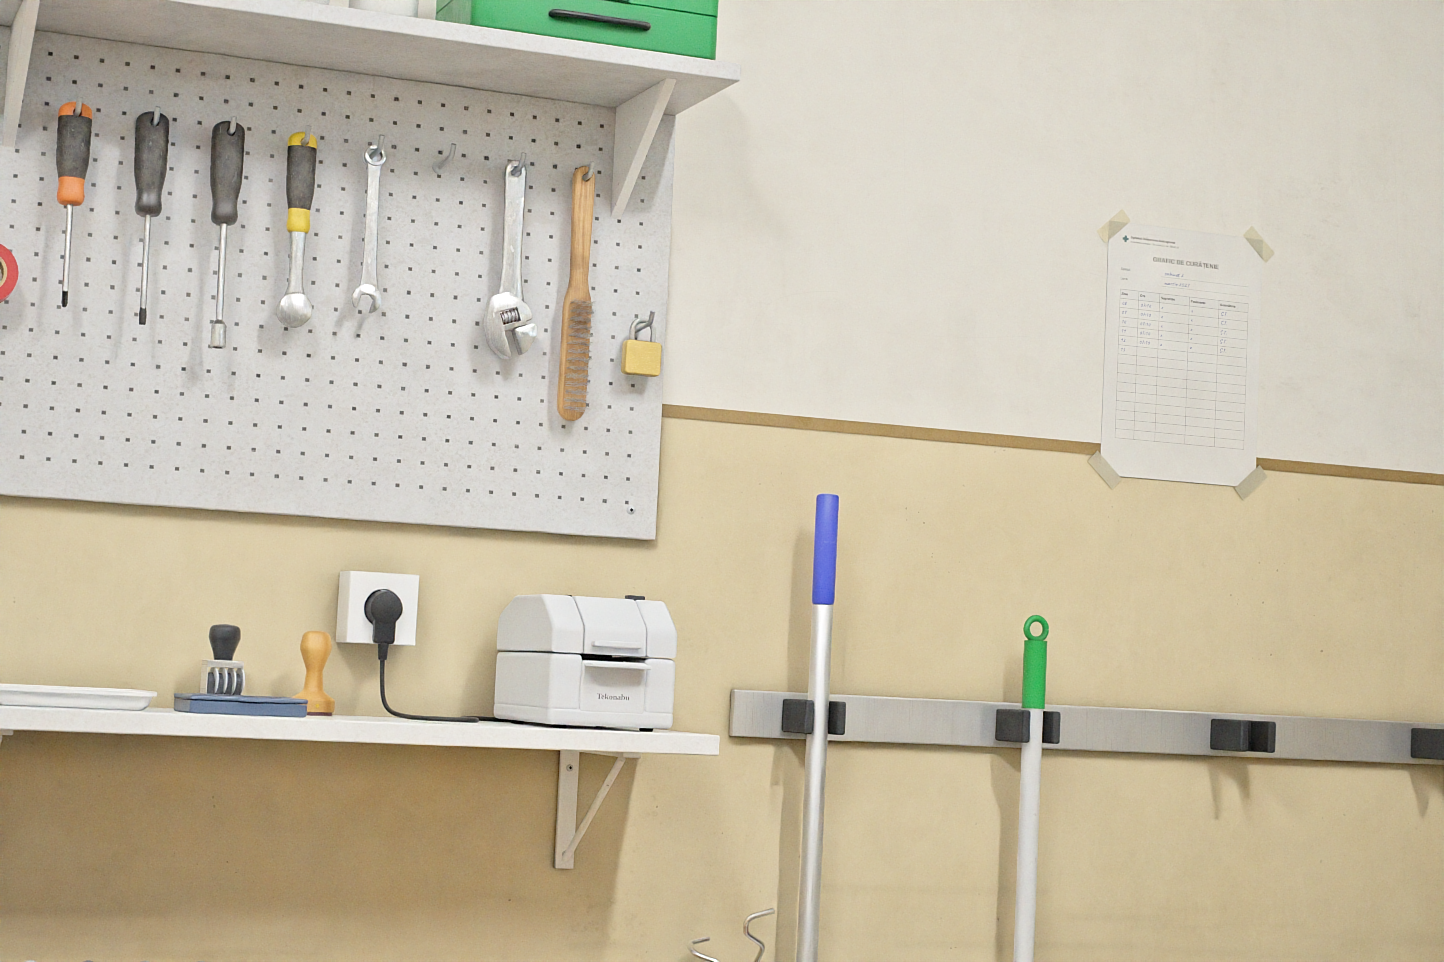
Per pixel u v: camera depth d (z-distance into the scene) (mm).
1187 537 2982
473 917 2642
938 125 2894
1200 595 2984
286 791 2578
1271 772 3006
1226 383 3013
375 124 2637
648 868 2715
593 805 2593
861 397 2839
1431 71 3150
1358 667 3059
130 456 2525
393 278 2634
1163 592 2966
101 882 2506
